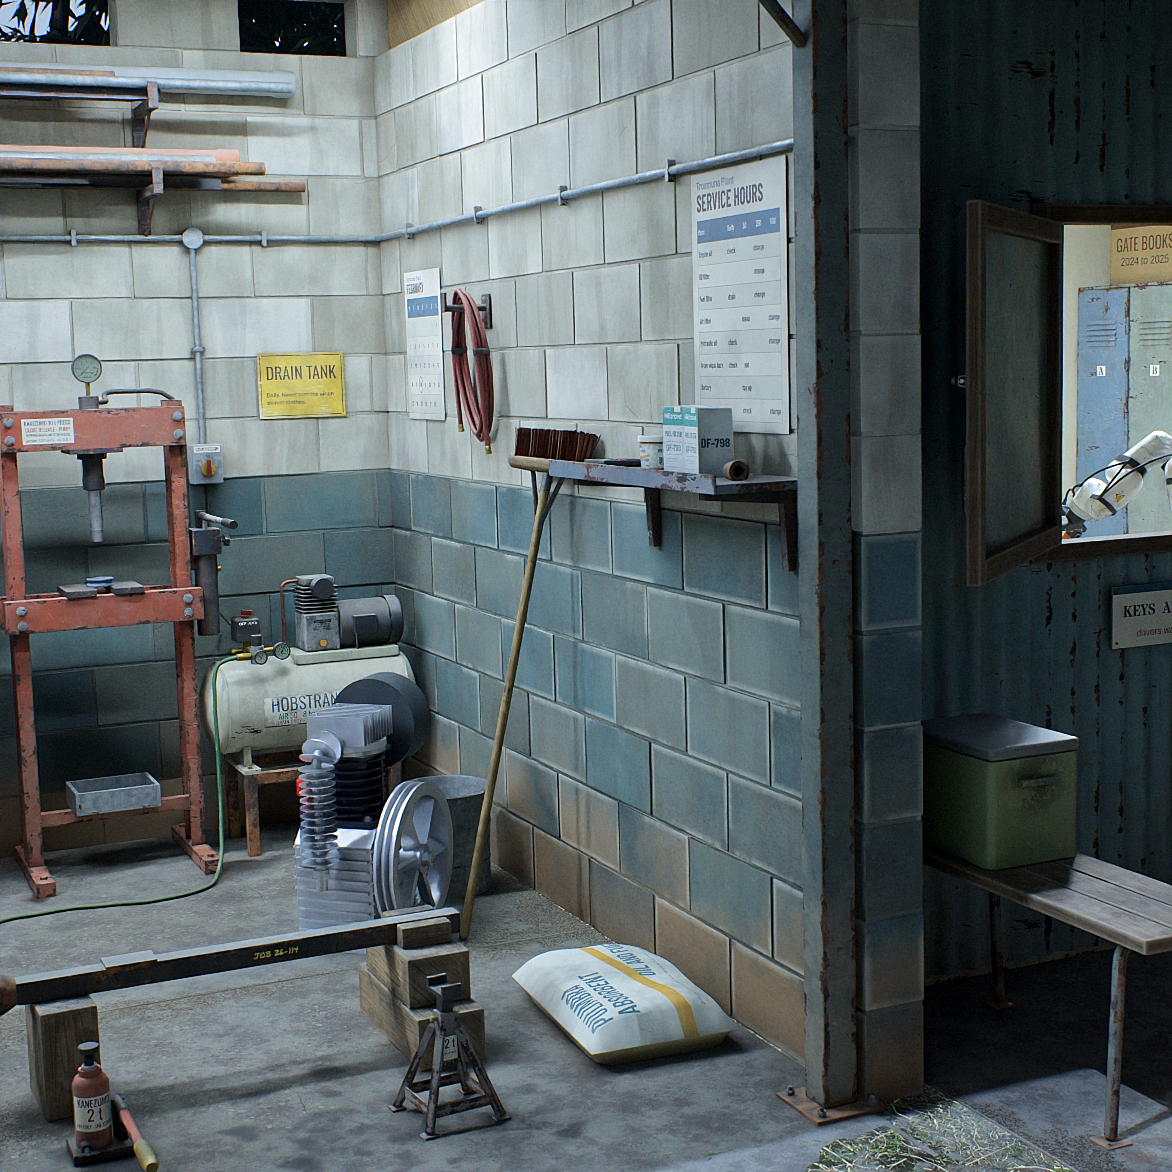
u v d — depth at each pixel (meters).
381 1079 3.988
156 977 3.951
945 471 4.321
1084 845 4.633
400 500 6.248
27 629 5.494
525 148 5.031
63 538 5.894
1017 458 4.086
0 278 5.732
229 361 6.060
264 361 6.102
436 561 5.960
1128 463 5.013
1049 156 4.351
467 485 5.643
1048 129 4.343
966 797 3.951
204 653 6.128
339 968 4.731
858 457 3.626
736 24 3.929
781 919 4.053
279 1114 3.817
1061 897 3.705
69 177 5.591
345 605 5.989
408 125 5.882
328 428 6.225
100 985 3.902
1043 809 3.937
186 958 3.975
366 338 6.249
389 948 4.174
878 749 3.705
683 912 4.503
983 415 3.656
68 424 5.487
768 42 3.816
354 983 4.613
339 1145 3.657
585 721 4.968
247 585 6.163
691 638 4.341
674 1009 4.071
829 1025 3.725
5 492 5.468
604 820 4.895
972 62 4.231
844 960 3.724
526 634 5.295
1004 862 3.907
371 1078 3.995
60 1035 3.802
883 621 3.677
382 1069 4.044
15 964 4.837
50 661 5.920
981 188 4.295
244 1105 3.869
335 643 5.968
